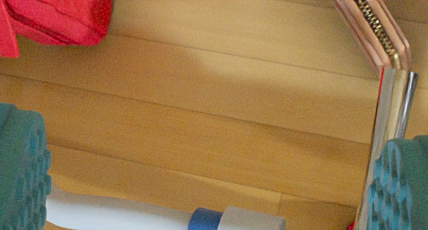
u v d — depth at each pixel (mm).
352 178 568
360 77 573
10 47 502
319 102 577
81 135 612
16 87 627
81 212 431
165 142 598
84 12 563
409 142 115
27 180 108
